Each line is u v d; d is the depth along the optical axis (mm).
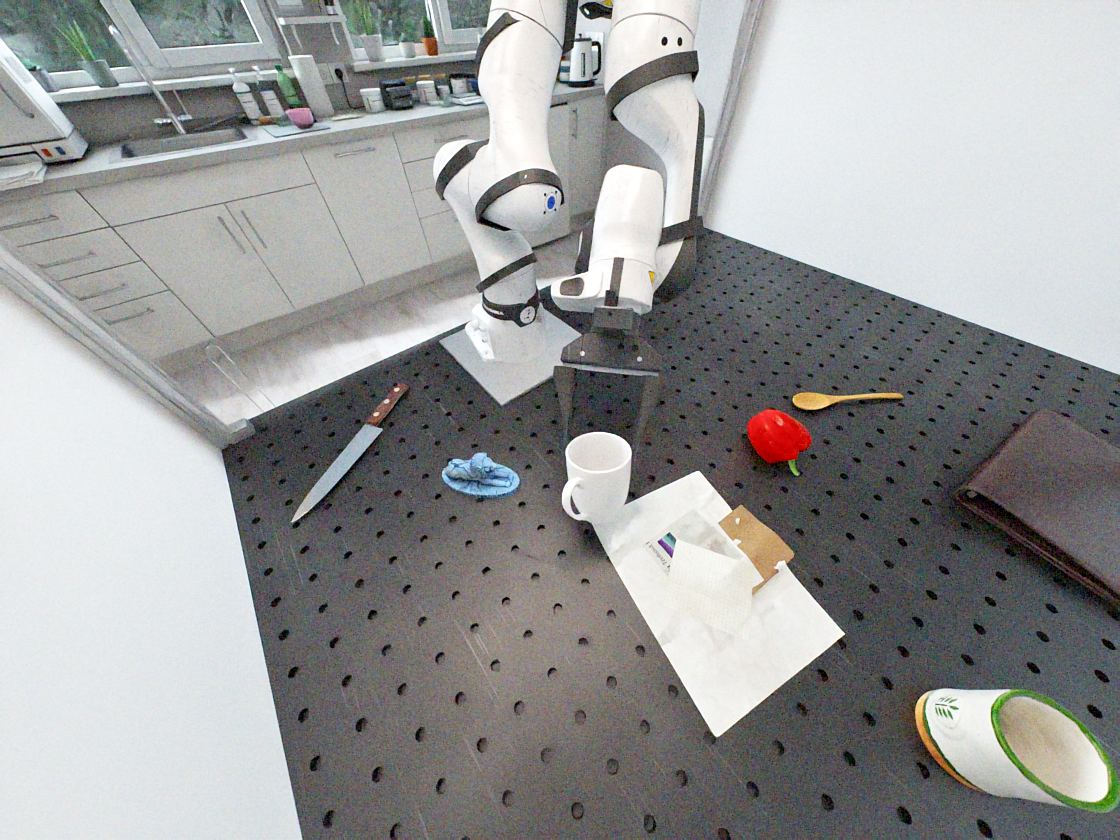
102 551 335
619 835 348
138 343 1702
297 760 390
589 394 743
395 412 725
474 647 454
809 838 343
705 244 1183
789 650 442
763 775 372
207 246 1652
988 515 543
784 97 930
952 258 839
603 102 2425
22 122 1293
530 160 506
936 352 798
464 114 1937
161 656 328
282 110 1835
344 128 1701
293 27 1776
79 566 308
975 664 428
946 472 599
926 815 351
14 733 215
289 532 562
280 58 1864
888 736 389
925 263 878
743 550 516
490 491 585
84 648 275
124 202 1432
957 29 685
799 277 1027
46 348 419
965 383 733
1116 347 723
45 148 1355
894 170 841
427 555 532
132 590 340
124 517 381
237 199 1632
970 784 354
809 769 374
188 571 419
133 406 506
